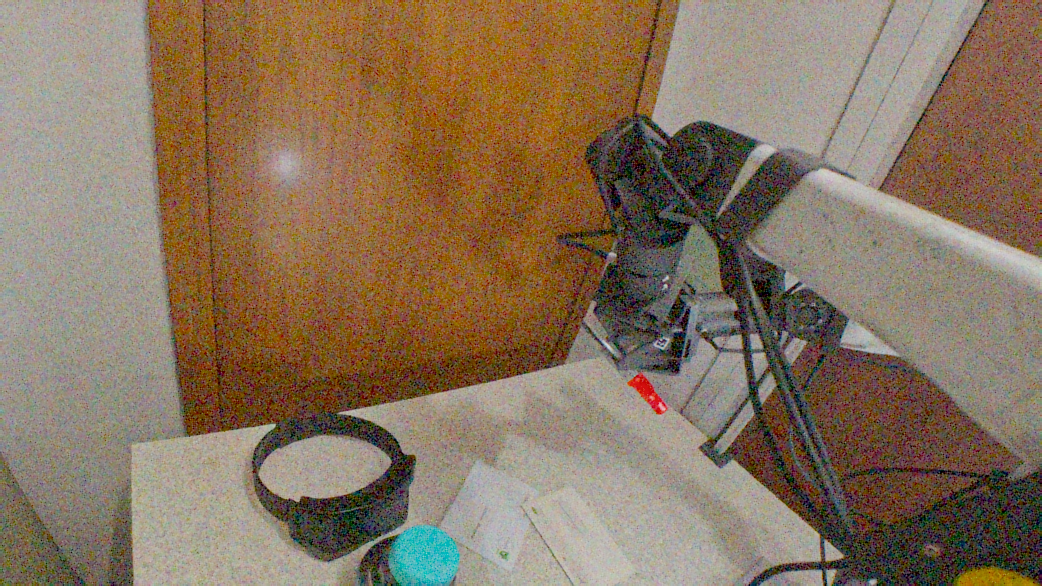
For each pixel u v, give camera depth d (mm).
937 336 71
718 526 432
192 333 684
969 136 238
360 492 467
